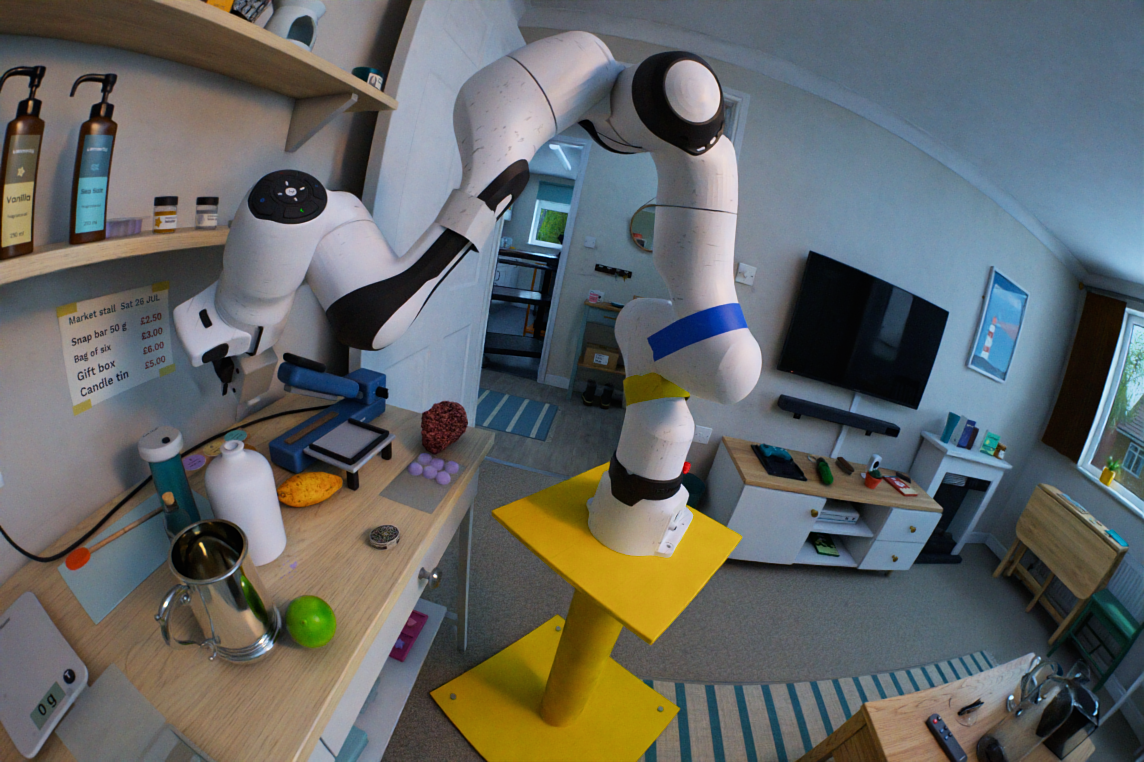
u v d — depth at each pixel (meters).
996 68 0.579
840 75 1.199
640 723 0.898
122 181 0.248
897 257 1.552
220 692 0.196
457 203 0.339
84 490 0.251
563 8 1.277
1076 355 1.360
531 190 6.200
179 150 0.330
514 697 0.921
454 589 1.277
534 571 1.462
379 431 0.642
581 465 2.322
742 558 1.582
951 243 1.479
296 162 0.610
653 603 0.518
